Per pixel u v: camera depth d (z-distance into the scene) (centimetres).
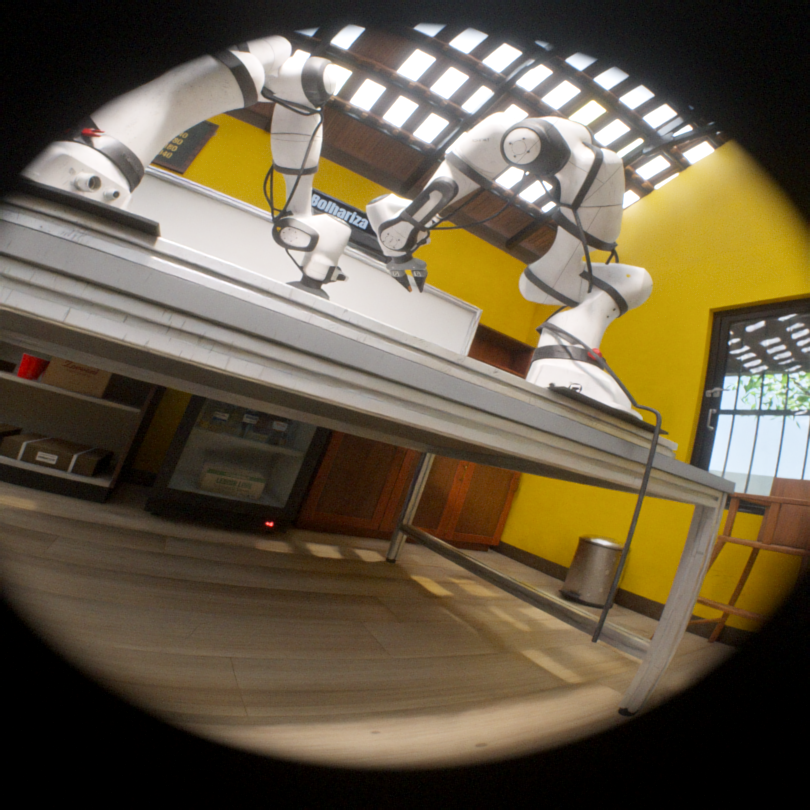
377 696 71.0
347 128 242.4
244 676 67.4
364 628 103.0
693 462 185.0
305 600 113.0
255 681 66.7
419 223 85.6
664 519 181.1
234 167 225.6
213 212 151.2
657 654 76.6
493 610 140.8
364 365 42.1
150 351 36.5
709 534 79.9
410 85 210.5
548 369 70.0
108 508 147.5
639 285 70.6
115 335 32.5
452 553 145.8
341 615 108.3
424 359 46.9
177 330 35.8
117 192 38.6
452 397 47.2
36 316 31.8
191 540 139.7
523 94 211.4
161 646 69.3
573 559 186.0
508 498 256.5
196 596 96.5
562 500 236.0
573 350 70.0
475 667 92.2
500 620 131.2
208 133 215.7
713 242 211.1
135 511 154.5
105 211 30.8
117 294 32.6
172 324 34.7
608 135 234.4
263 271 160.4
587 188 61.5
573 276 74.8
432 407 47.2
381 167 270.7
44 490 141.4
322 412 134.5
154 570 104.7
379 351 42.9
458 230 299.1
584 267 75.3
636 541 187.9
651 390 215.3
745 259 190.8
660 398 208.8
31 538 97.2
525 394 55.2
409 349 46.8
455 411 48.6
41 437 159.7
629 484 65.0
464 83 210.0
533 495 256.1
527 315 328.4
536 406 53.7
